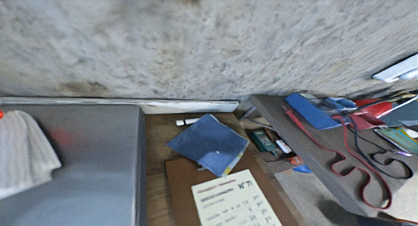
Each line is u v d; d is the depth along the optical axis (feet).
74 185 0.367
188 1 0.339
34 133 0.415
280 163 1.781
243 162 0.738
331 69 0.838
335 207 3.460
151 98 0.745
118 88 0.607
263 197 0.617
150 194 0.516
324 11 0.453
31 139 0.400
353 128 0.958
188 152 0.691
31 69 0.434
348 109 1.068
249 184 0.646
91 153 0.440
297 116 0.857
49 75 0.470
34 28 0.336
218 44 0.491
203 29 0.420
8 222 0.290
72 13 0.313
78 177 0.383
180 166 0.622
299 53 0.648
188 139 0.758
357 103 1.497
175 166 0.616
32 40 0.360
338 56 0.722
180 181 0.572
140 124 0.622
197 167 0.642
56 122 0.487
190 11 0.362
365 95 1.646
